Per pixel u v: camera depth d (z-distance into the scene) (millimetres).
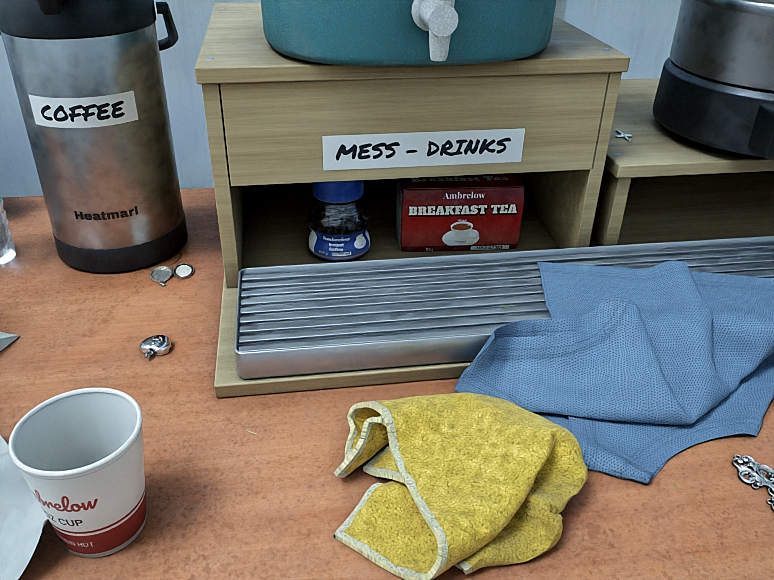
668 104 776
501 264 736
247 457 550
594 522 500
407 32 594
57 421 476
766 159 743
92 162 717
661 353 624
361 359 611
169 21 749
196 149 1056
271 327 629
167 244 807
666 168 731
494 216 789
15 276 780
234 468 540
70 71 669
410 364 623
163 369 642
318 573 462
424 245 802
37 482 421
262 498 515
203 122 1036
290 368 605
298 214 888
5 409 594
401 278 709
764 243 779
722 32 696
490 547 464
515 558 466
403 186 776
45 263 805
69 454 489
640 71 1091
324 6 585
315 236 782
